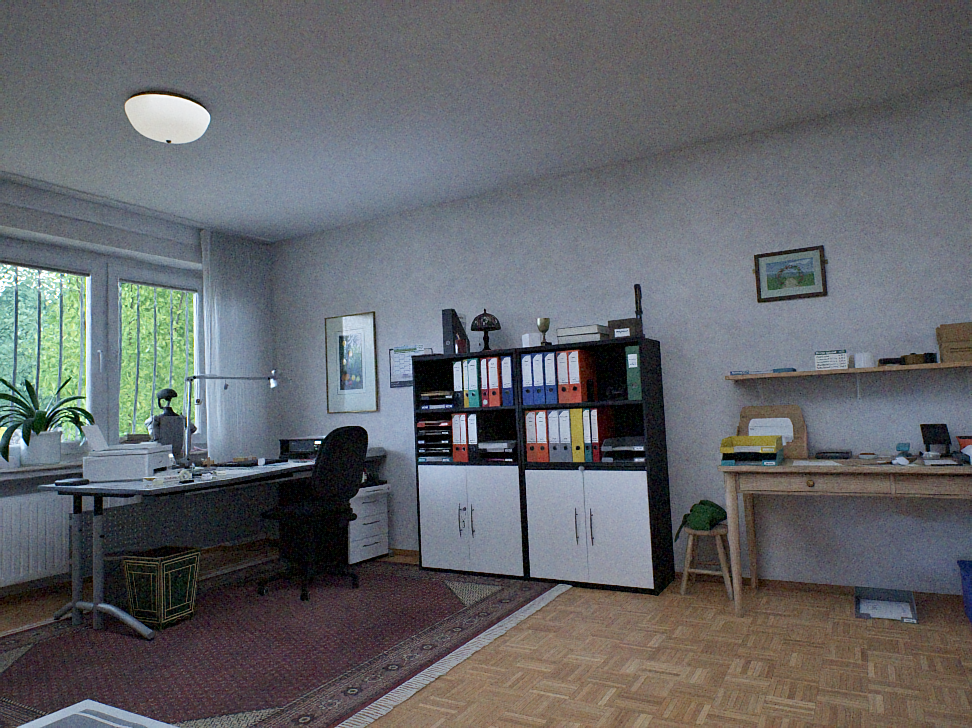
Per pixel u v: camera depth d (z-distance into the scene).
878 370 3.346
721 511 3.739
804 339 3.744
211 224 5.300
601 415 4.001
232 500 4.627
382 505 4.950
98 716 0.987
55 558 4.289
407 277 5.143
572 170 4.436
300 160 4.056
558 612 3.476
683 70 3.154
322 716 2.375
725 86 3.335
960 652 2.720
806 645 2.869
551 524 4.025
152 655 3.074
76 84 3.037
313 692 2.585
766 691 2.440
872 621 3.132
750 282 3.900
